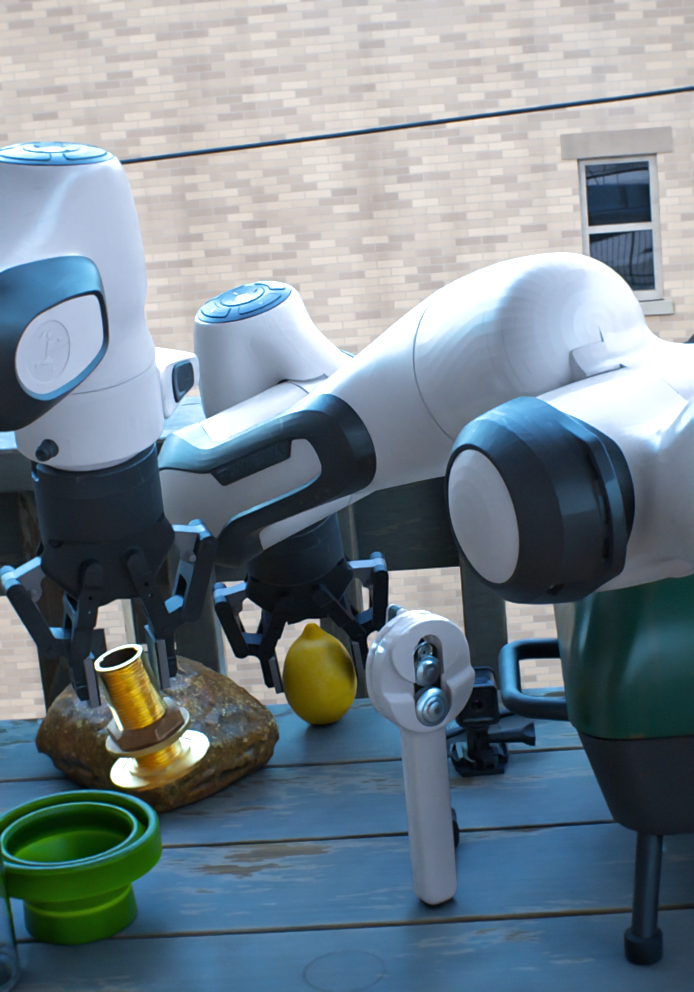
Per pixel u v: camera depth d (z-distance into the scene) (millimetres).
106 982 1255
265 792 1508
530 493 960
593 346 1049
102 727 1497
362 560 1557
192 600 1244
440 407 1119
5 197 1067
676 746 1173
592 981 1206
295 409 1204
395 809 1461
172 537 1222
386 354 1161
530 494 960
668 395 997
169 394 1192
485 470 980
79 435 1136
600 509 953
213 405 1427
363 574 1553
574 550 960
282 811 1474
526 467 963
